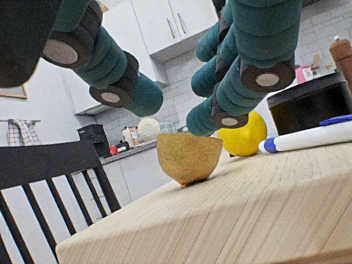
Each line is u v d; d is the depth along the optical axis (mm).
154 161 2247
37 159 642
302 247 120
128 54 145
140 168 2283
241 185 157
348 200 115
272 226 124
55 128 2494
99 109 2885
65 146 736
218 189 167
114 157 2309
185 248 135
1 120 1954
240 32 88
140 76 149
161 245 139
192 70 2746
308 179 121
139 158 2284
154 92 154
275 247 124
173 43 2457
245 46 91
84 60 119
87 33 114
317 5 2416
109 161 2323
